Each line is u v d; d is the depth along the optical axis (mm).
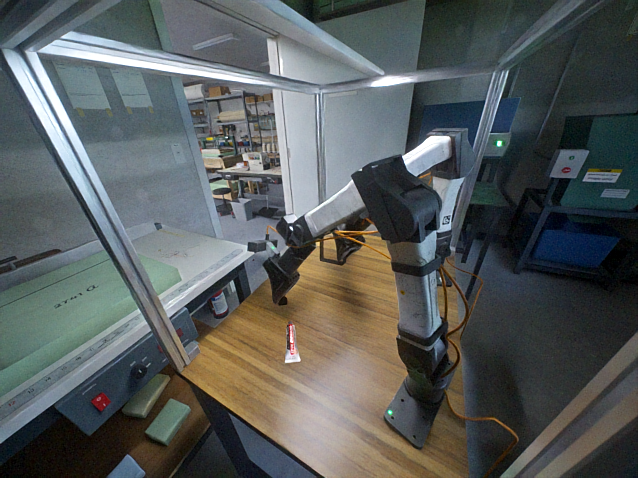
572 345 1370
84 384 483
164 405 1013
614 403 121
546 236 1835
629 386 115
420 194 322
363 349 543
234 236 3023
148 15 1114
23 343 490
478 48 1903
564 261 1858
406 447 378
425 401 418
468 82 2022
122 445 893
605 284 1755
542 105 1875
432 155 560
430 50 2047
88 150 1008
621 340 1379
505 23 1772
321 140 942
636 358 109
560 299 1698
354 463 365
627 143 1434
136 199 1209
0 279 721
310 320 632
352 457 371
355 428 406
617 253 2055
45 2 170
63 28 207
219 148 4136
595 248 1728
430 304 355
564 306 1637
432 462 360
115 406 543
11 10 208
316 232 482
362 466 361
